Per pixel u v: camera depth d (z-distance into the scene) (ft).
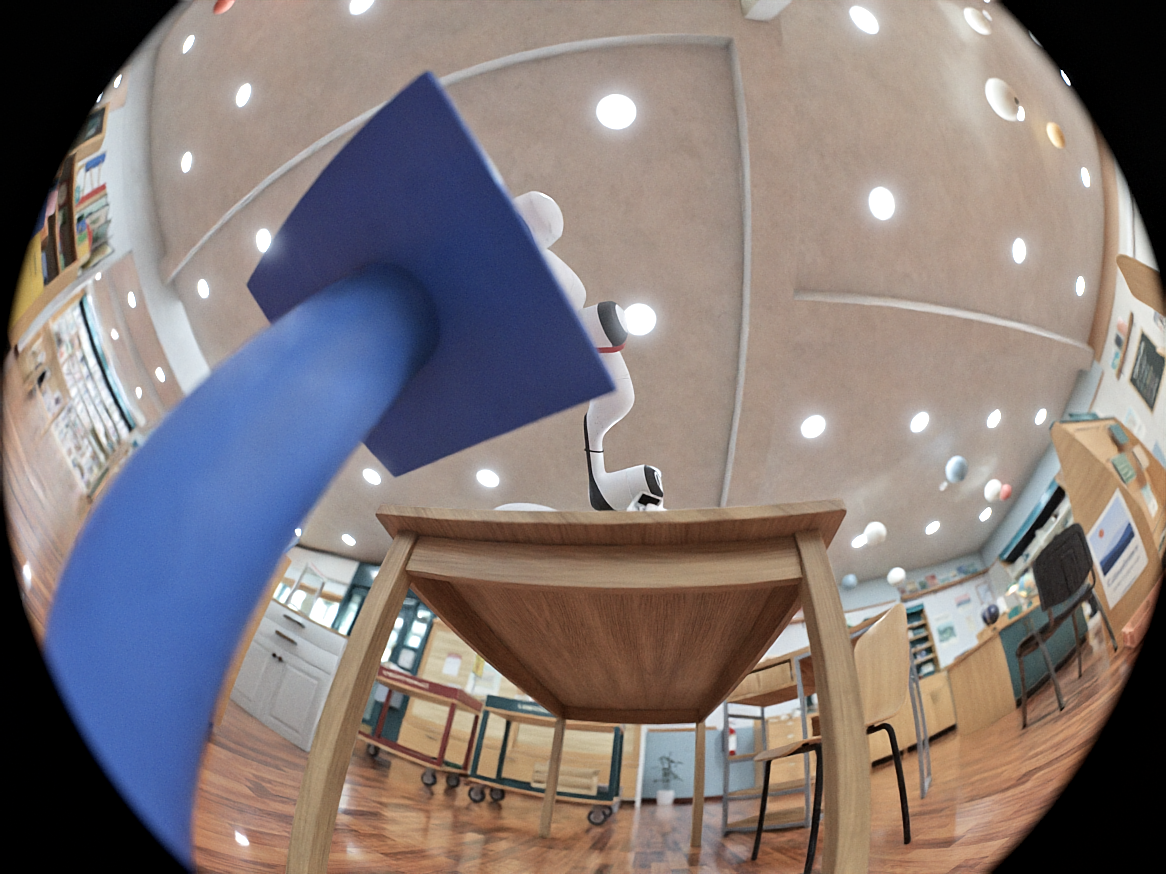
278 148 4.955
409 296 0.918
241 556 0.387
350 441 0.717
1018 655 2.081
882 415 8.799
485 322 1.043
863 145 4.724
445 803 4.044
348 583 16.509
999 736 1.687
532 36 3.987
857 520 11.714
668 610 2.254
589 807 7.162
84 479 6.482
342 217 0.838
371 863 0.946
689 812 6.161
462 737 10.521
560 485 11.881
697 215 6.563
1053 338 4.797
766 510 1.620
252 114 4.431
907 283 6.373
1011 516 10.406
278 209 6.567
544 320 1.024
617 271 7.549
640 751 9.677
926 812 1.057
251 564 0.409
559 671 3.497
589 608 2.327
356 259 0.928
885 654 2.721
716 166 5.848
